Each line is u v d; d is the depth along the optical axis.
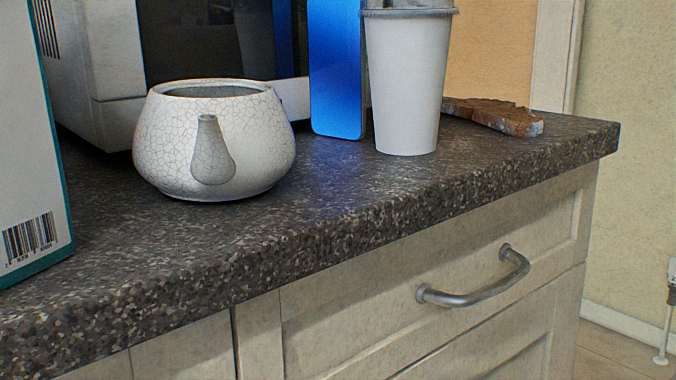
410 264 0.513
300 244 0.395
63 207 0.352
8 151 0.314
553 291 0.712
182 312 0.346
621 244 1.816
